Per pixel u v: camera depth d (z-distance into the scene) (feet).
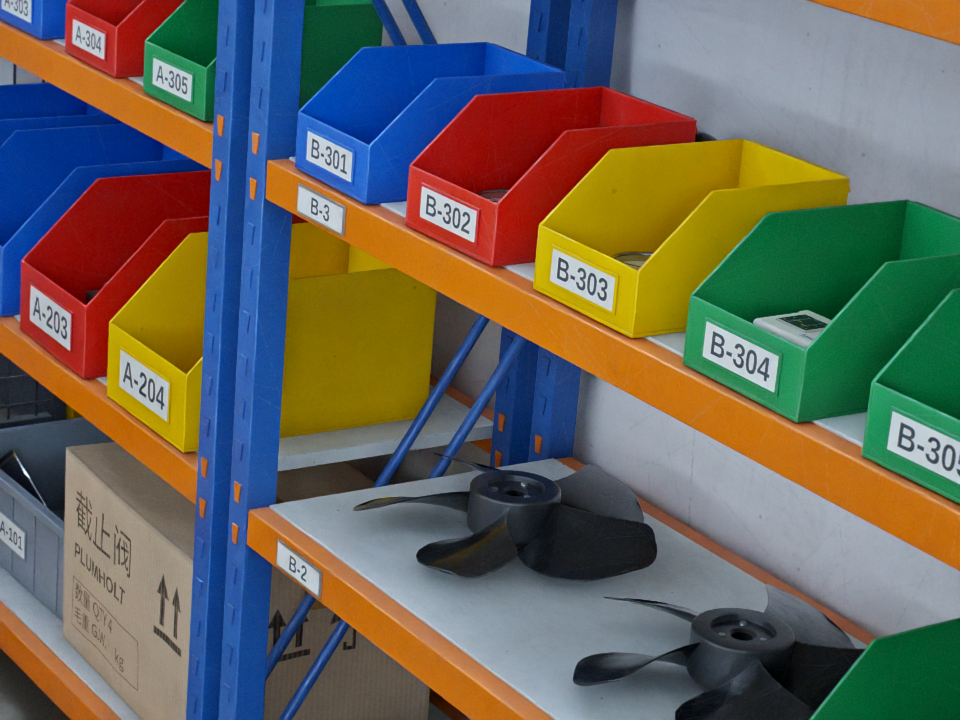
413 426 9.448
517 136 7.778
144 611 9.915
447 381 9.454
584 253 6.852
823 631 7.886
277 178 8.264
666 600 8.253
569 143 7.287
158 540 9.735
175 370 9.166
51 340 10.131
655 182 7.213
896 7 5.648
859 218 6.714
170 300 9.741
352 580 8.213
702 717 7.265
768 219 6.531
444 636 7.849
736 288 6.547
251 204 8.427
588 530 8.397
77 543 10.524
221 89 8.503
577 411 9.643
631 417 9.343
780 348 6.176
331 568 8.294
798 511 8.569
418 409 9.758
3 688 11.121
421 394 9.742
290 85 8.272
